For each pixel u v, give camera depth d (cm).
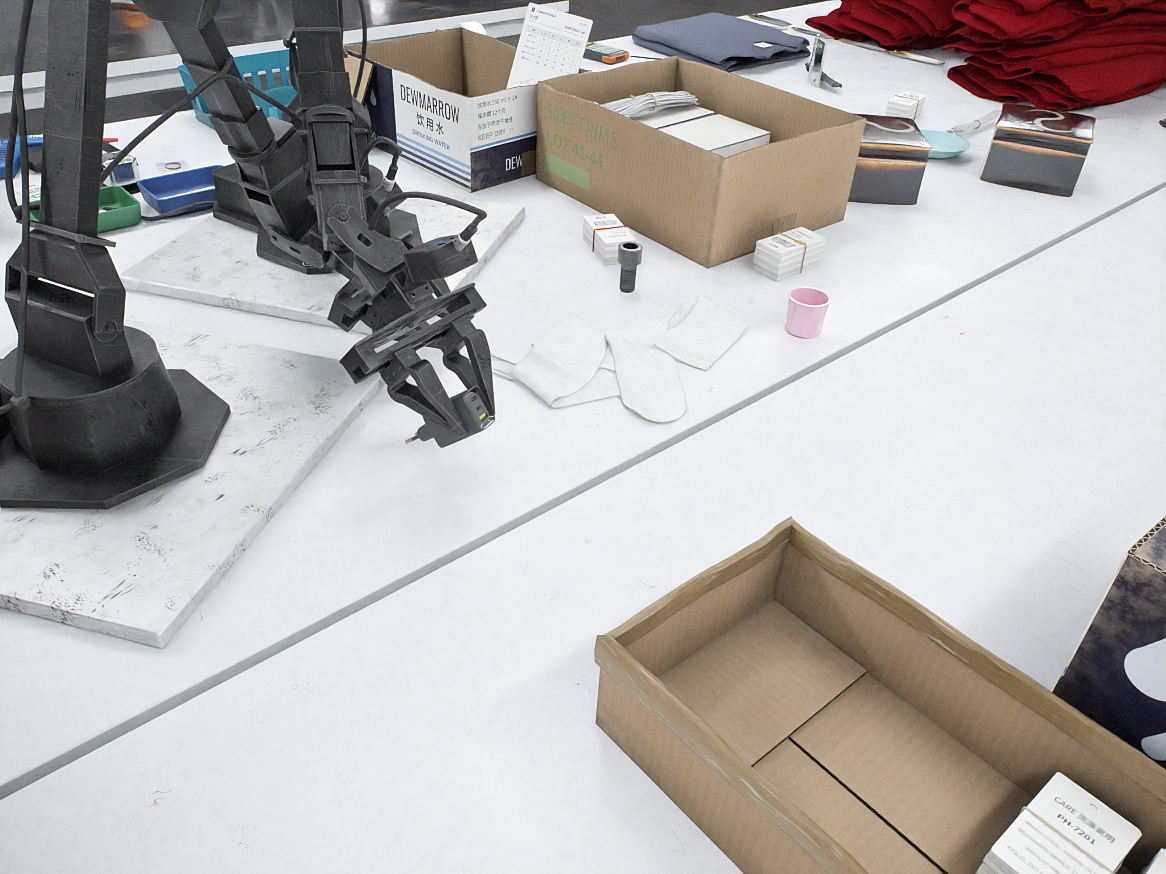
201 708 64.3
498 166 142.1
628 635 61.0
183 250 116.8
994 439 95.0
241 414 89.4
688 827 58.9
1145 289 124.7
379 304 83.7
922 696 65.7
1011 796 61.4
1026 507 86.4
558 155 140.0
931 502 86.3
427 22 251.3
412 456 88.1
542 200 139.7
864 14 222.9
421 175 145.4
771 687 67.0
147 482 79.4
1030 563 80.3
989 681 60.7
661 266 123.6
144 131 80.3
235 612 71.5
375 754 62.1
